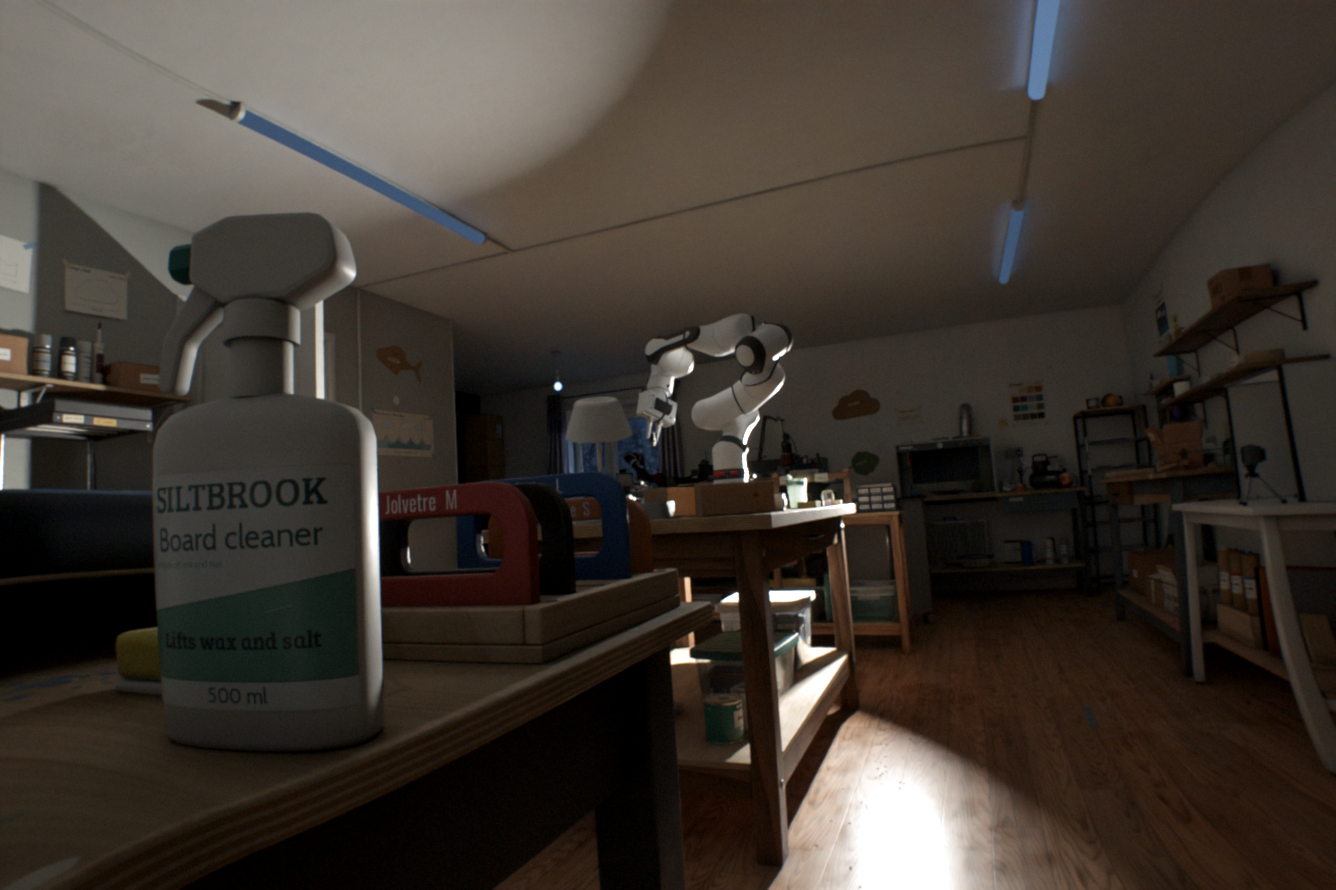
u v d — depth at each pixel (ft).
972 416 21.138
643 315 18.155
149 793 0.705
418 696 1.155
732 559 6.018
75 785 0.741
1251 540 11.752
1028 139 9.944
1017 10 7.084
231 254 0.969
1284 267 9.871
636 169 10.482
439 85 8.126
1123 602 13.773
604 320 18.394
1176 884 4.723
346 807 0.817
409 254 13.200
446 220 11.461
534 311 17.241
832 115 9.315
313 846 0.943
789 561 7.046
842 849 5.840
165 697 0.895
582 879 5.650
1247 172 10.611
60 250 9.277
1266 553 6.691
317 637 0.882
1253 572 8.003
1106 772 6.617
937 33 7.568
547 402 26.394
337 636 0.890
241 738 0.863
